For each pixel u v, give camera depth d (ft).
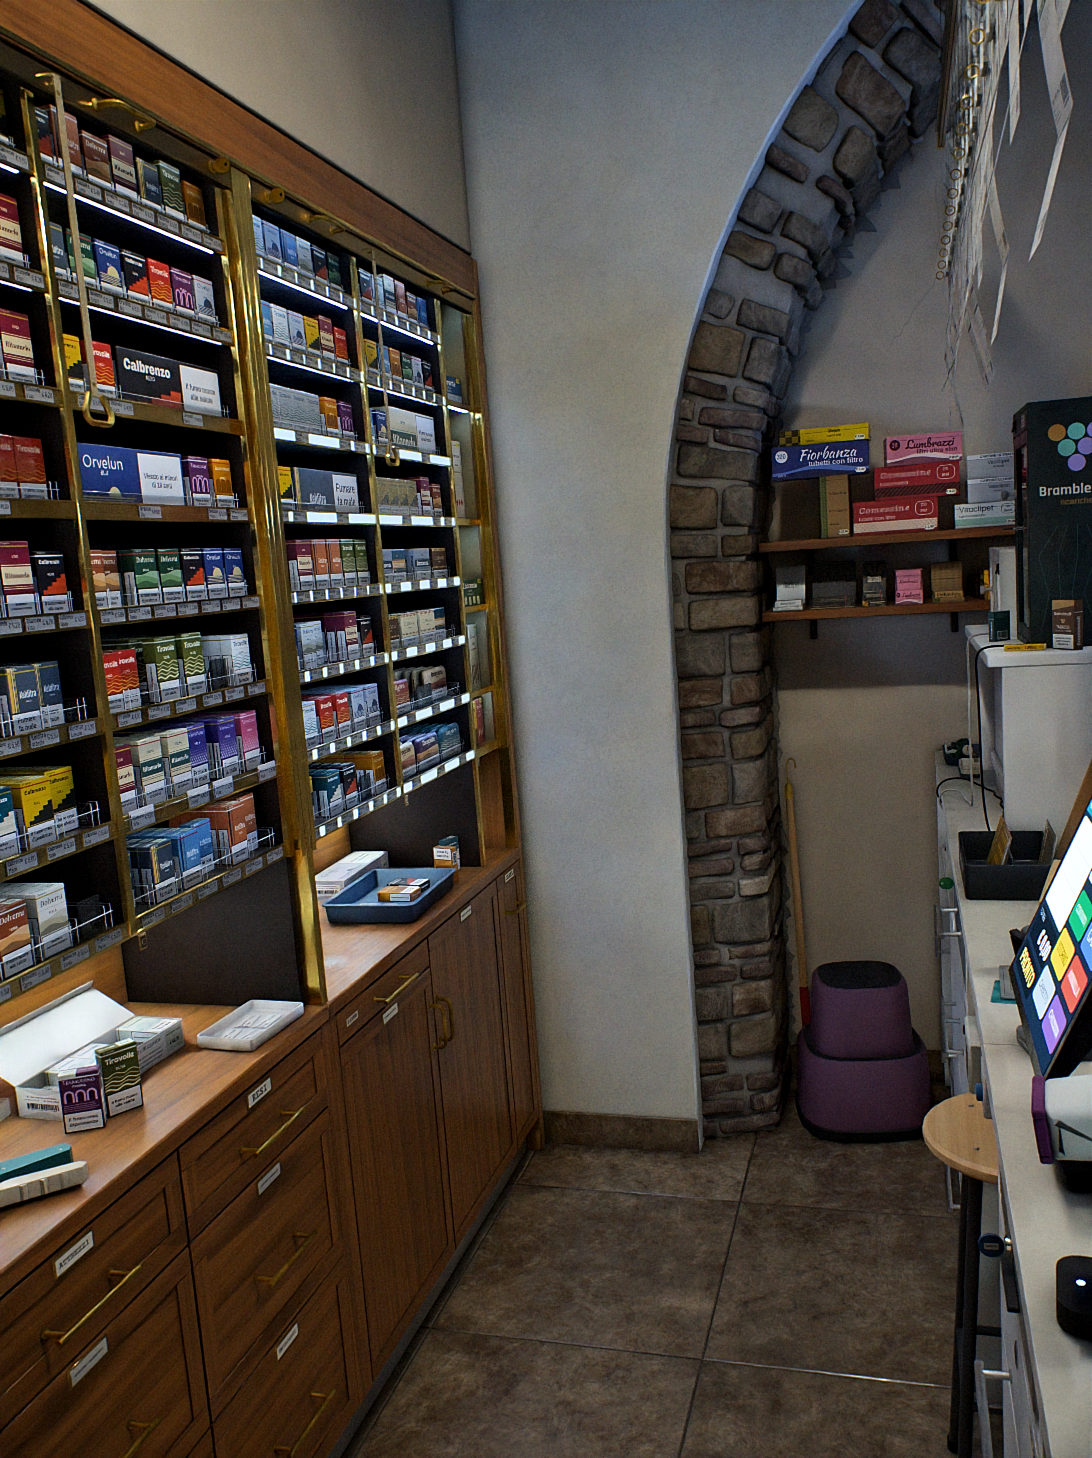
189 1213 5.768
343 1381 7.262
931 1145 6.359
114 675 5.626
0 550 4.938
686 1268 9.194
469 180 10.170
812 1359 8.069
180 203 6.274
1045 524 7.452
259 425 6.647
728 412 10.262
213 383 6.535
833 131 9.661
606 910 10.845
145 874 5.878
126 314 5.664
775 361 10.238
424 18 9.370
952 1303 8.549
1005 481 10.252
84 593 5.333
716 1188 10.317
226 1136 6.115
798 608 10.851
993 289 10.816
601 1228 9.829
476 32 9.966
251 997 7.212
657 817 10.582
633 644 10.402
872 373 11.201
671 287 9.857
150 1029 6.549
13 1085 5.895
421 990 8.569
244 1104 6.269
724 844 10.822
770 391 10.701
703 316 10.061
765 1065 11.217
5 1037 6.169
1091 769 7.114
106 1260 5.186
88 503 5.360
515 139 10.014
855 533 10.613
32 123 5.070
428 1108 8.652
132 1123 5.753
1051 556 7.472
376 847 10.429
